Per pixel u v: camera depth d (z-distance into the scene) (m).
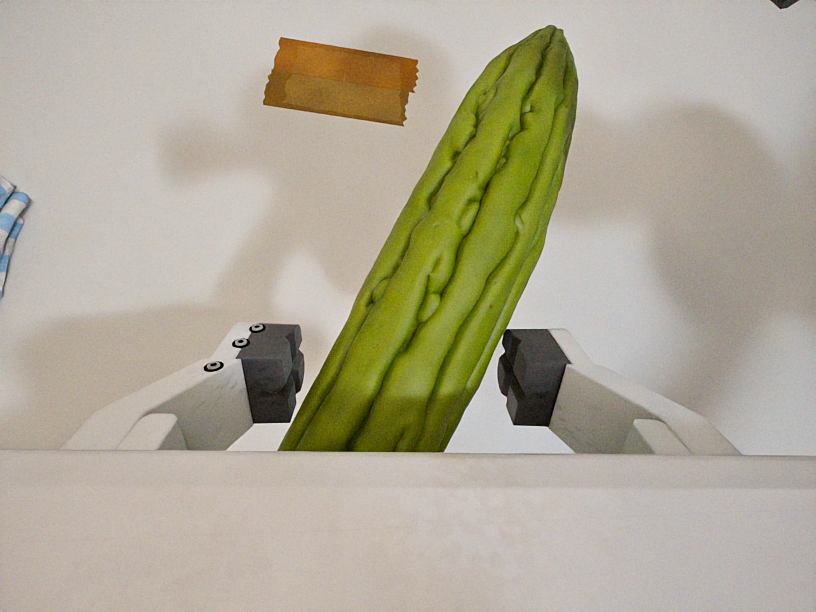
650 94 0.455
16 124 0.357
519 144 0.089
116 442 0.057
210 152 0.371
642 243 0.400
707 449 0.060
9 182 0.328
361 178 0.383
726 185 0.432
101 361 0.312
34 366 0.306
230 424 0.080
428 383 0.078
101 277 0.329
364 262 0.360
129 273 0.333
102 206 0.346
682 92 0.462
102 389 0.307
